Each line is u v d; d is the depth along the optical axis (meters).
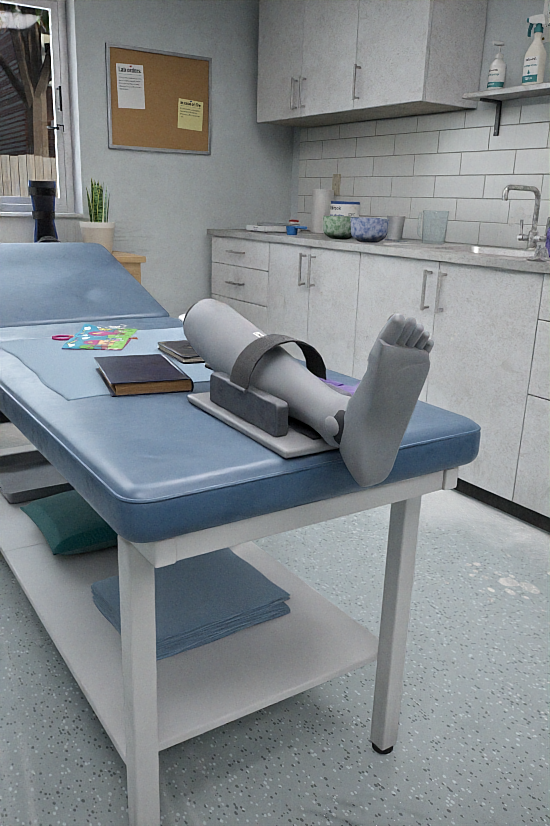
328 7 3.320
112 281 2.225
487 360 2.468
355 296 3.015
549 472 2.316
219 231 3.865
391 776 1.361
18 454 2.265
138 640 1.008
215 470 0.910
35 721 1.474
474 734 1.477
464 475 2.631
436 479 1.160
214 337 1.168
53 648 1.715
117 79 3.584
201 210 4.041
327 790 1.324
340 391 1.060
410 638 1.801
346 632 1.443
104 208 3.607
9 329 1.804
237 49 3.905
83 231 3.531
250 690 1.262
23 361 1.453
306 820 1.257
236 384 1.062
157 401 1.193
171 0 3.640
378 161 3.635
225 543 0.953
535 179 2.884
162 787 1.319
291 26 3.573
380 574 2.110
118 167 3.718
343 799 1.304
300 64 3.554
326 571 2.118
